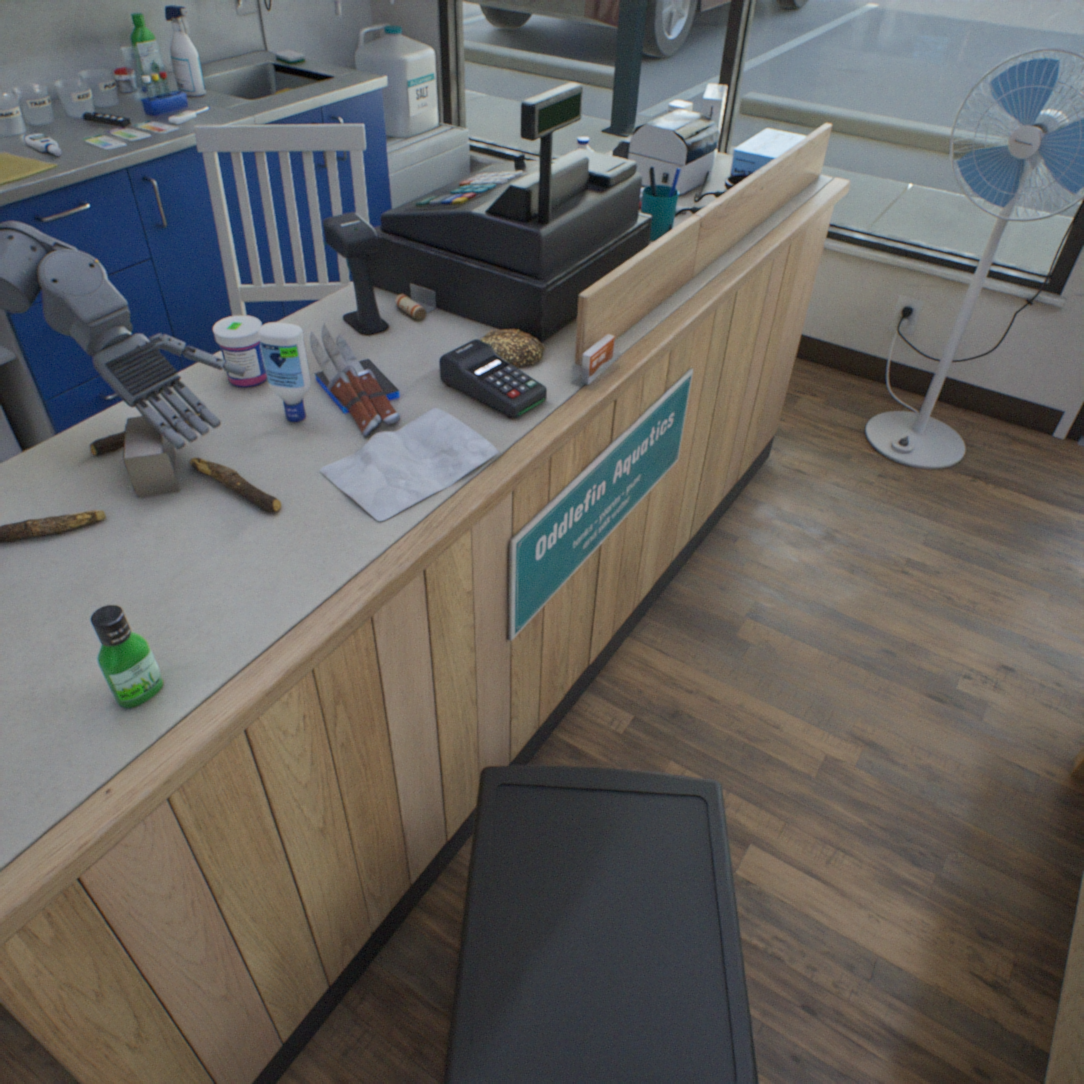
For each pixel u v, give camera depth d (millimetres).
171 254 2526
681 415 1866
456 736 1518
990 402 3047
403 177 3341
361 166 2258
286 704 1040
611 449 1596
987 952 1647
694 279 1773
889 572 2447
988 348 2954
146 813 861
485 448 1274
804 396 3150
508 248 1498
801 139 2226
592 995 1226
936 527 2603
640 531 1965
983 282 2545
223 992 1178
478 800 1457
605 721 2032
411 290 1653
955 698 2110
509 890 1339
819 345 3285
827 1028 1538
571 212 1515
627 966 1257
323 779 1185
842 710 2074
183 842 974
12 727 904
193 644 996
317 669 1069
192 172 2481
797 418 3038
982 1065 1500
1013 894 1735
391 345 1535
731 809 1865
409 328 1584
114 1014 987
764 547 2514
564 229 1504
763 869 1763
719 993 1232
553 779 1487
